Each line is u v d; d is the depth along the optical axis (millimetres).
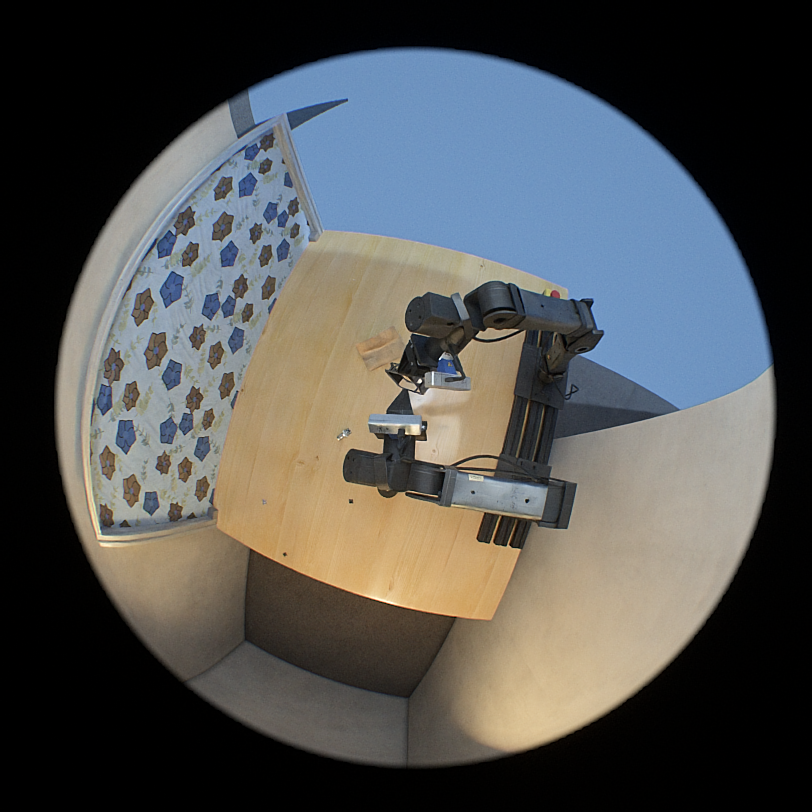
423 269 1044
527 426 912
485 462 922
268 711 467
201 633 774
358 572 856
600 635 376
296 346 989
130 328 359
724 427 255
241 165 442
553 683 371
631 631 279
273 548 864
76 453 163
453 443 933
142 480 482
